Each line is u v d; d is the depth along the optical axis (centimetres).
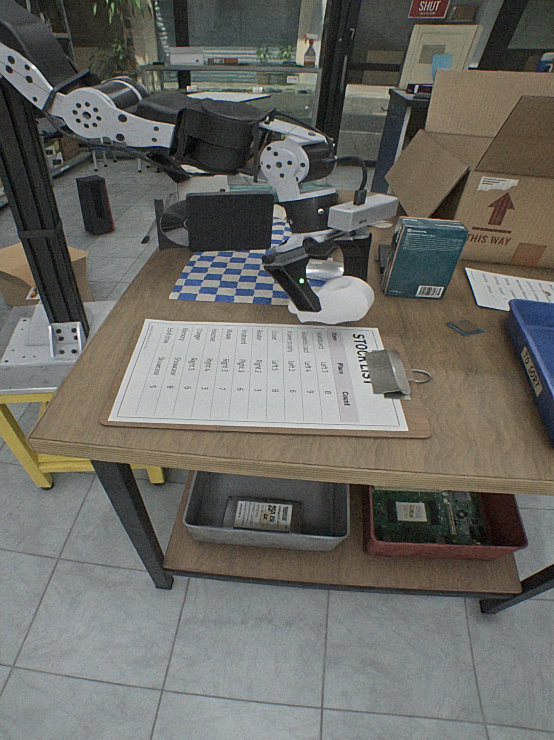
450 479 43.3
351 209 42.8
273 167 45.5
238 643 92.2
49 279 85.1
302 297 53.8
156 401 50.1
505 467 43.7
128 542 111.3
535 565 105.2
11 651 89.1
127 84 45.9
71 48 316.6
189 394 51.0
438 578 85.0
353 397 50.9
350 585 88.5
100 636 92.6
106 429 47.4
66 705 81.4
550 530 112.9
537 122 55.8
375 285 71.4
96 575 104.1
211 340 58.8
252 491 101.2
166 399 50.4
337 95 338.5
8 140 63.1
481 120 90.8
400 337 60.5
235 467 45.5
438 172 76.0
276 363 55.3
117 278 214.6
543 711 80.8
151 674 86.7
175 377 53.2
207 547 90.8
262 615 97.3
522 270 78.2
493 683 84.7
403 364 55.6
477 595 86.2
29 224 75.2
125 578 103.7
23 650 89.4
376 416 48.6
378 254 80.6
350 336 59.8
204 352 56.8
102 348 57.9
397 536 92.0
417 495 99.9
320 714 80.9
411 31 189.8
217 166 47.3
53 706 81.2
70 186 336.3
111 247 242.5
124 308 65.2
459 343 59.8
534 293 71.5
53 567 105.2
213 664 88.6
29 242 79.0
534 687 84.0
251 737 77.8
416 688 84.4
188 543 91.5
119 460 47.1
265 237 78.4
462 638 92.1
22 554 107.5
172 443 46.0
